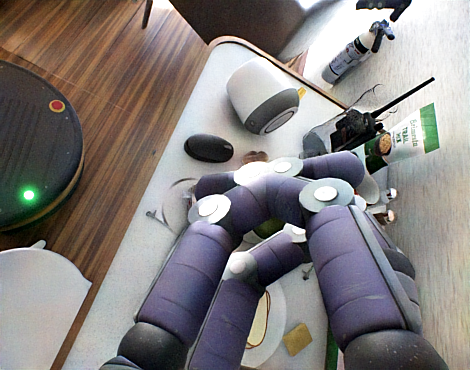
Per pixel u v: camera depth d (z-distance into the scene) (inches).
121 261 19.12
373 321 2.83
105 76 54.95
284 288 23.33
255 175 5.52
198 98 25.80
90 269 43.91
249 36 44.92
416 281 24.93
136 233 20.07
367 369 2.61
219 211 5.02
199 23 49.90
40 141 37.04
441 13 37.23
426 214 26.82
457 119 28.30
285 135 28.65
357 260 3.39
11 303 25.20
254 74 23.09
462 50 31.55
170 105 58.72
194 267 4.30
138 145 53.29
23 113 37.22
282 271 6.16
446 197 25.82
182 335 3.74
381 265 3.31
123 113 54.06
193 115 25.02
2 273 25.55
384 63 43.68
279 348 21.59
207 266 4.37
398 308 2.88
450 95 30.29
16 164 35.13
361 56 48.49
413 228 27.39
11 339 24.47
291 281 23.79
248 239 22.34
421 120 27.96
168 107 58.39
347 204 4.16
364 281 3.16
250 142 26.60
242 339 5.23
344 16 66.33
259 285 6.15
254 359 19.98
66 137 38.49
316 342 22.97
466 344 20.06
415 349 2.57
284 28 40.82
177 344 3.66
